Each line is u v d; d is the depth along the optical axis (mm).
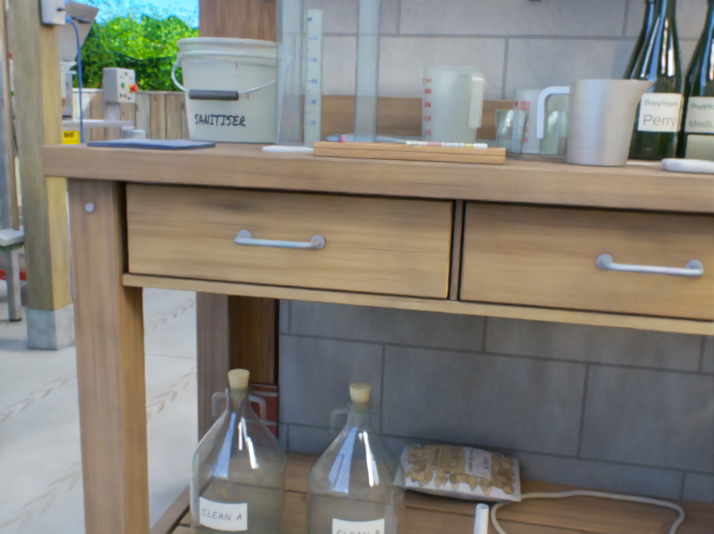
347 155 966
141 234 1052
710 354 1476
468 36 1444
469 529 1366
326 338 1637
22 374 2557
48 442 2046
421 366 1605
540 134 1028
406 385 1621
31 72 2610
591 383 1537
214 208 1021
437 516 1407
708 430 1508
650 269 879
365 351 1624
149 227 1047
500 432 1600
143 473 1198
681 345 1484
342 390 1655
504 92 1452
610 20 1387
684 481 1540
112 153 996
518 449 1599
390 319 1597
